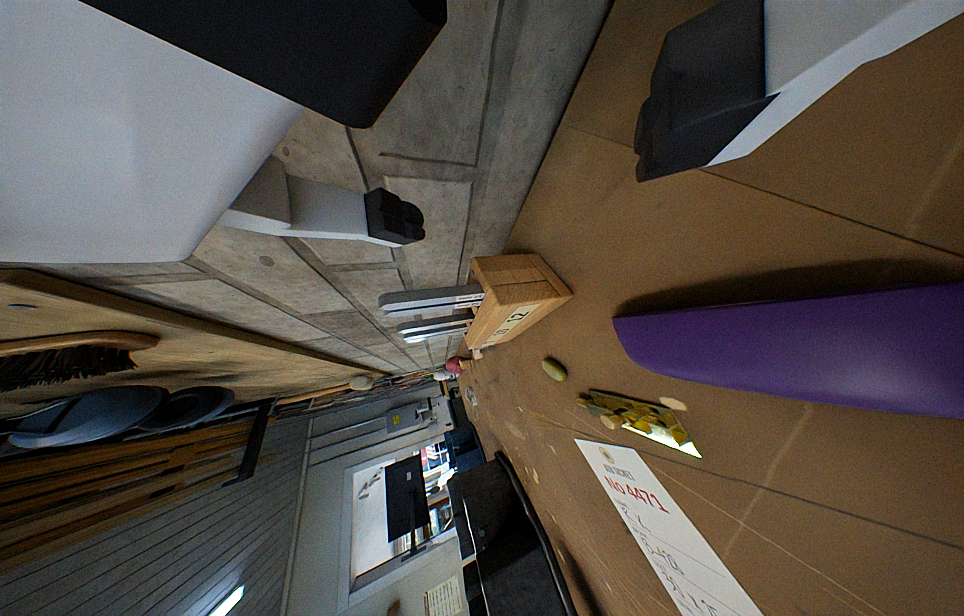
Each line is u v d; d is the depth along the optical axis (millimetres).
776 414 61
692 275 72
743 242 60
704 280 70
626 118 81
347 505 2075
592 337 123
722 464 76
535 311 141
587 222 109
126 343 172
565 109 113
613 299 104
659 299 84
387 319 333
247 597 1428
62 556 828
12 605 722
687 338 63
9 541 289
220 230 127
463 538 326
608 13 84
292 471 2061
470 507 328
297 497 2049
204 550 1260
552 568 257
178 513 1185
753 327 50
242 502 1536
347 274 199
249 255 150
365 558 3012
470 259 230
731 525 78
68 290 131
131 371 246
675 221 74
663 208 76
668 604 113
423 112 99
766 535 69
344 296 235
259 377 412
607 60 83
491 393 408
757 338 50
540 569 259
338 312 268
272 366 366
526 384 233
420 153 115
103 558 917
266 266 164
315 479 2172
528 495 320
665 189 74
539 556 267
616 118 85
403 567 1879
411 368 994
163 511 1129
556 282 134
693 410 81
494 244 215
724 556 82
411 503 2303
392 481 2471
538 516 295
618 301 102
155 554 1066
